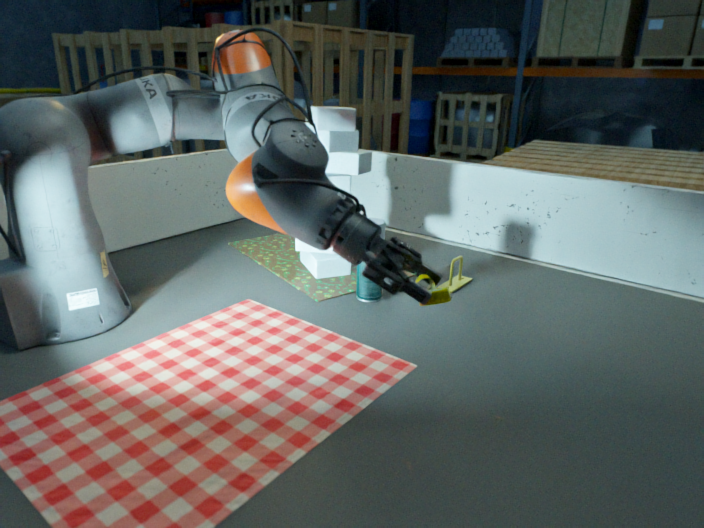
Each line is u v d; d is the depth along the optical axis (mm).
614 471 704
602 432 780
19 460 707
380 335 1055
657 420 809
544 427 789
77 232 992
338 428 780
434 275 835
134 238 1540
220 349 992
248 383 886
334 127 1222
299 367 936
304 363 949
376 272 760
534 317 1143
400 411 821
